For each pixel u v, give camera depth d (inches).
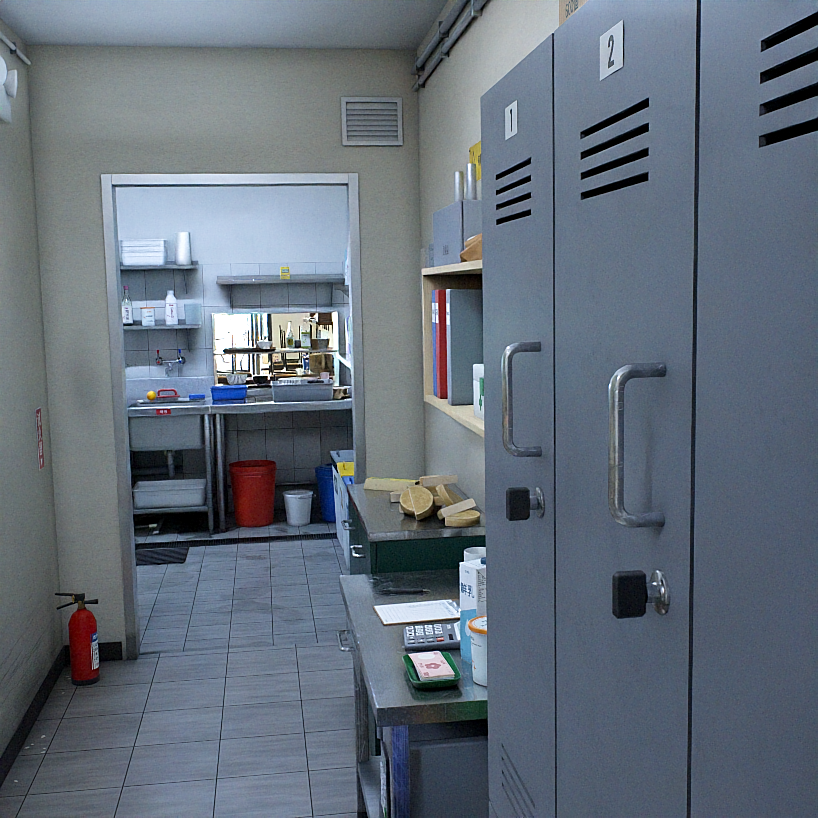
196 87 166.90
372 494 143.31
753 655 21.93
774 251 20.39
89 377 169.70
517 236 40.56
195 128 167.60
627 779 30.14
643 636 28.40
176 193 281.90
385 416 177.59
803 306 19.38
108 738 144.64
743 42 21.35
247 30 156.51
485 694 82.62
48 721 150.89
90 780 132.16
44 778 132.97
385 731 95.87
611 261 29.85
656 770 27.80
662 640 27.02
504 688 45.84
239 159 169.16
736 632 22.69
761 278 20.96
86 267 167.64
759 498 21.40
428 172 164.18
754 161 21.07
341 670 168.85
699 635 24.67
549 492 37.33
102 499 172.27
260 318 580.53
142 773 133.80
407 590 110.81
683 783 25.98
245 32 157.67
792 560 20.14
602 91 30.07
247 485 271.44
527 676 41.59
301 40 163.37
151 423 263.31
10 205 148.27
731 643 22.96
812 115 18.82
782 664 20.69
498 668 46.91
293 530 269.49
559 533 36.24
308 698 157.45
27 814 123.77
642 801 28.96
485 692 83.03
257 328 580.90
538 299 37.84
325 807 123.97
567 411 34.74
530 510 40.13
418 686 83.72
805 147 19.10
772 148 20.32
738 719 22.75
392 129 171.71
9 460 142.19
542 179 36.72
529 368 39.48
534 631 40.21
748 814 22.44
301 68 168.93
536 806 40.92
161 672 169.62
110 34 157.20
